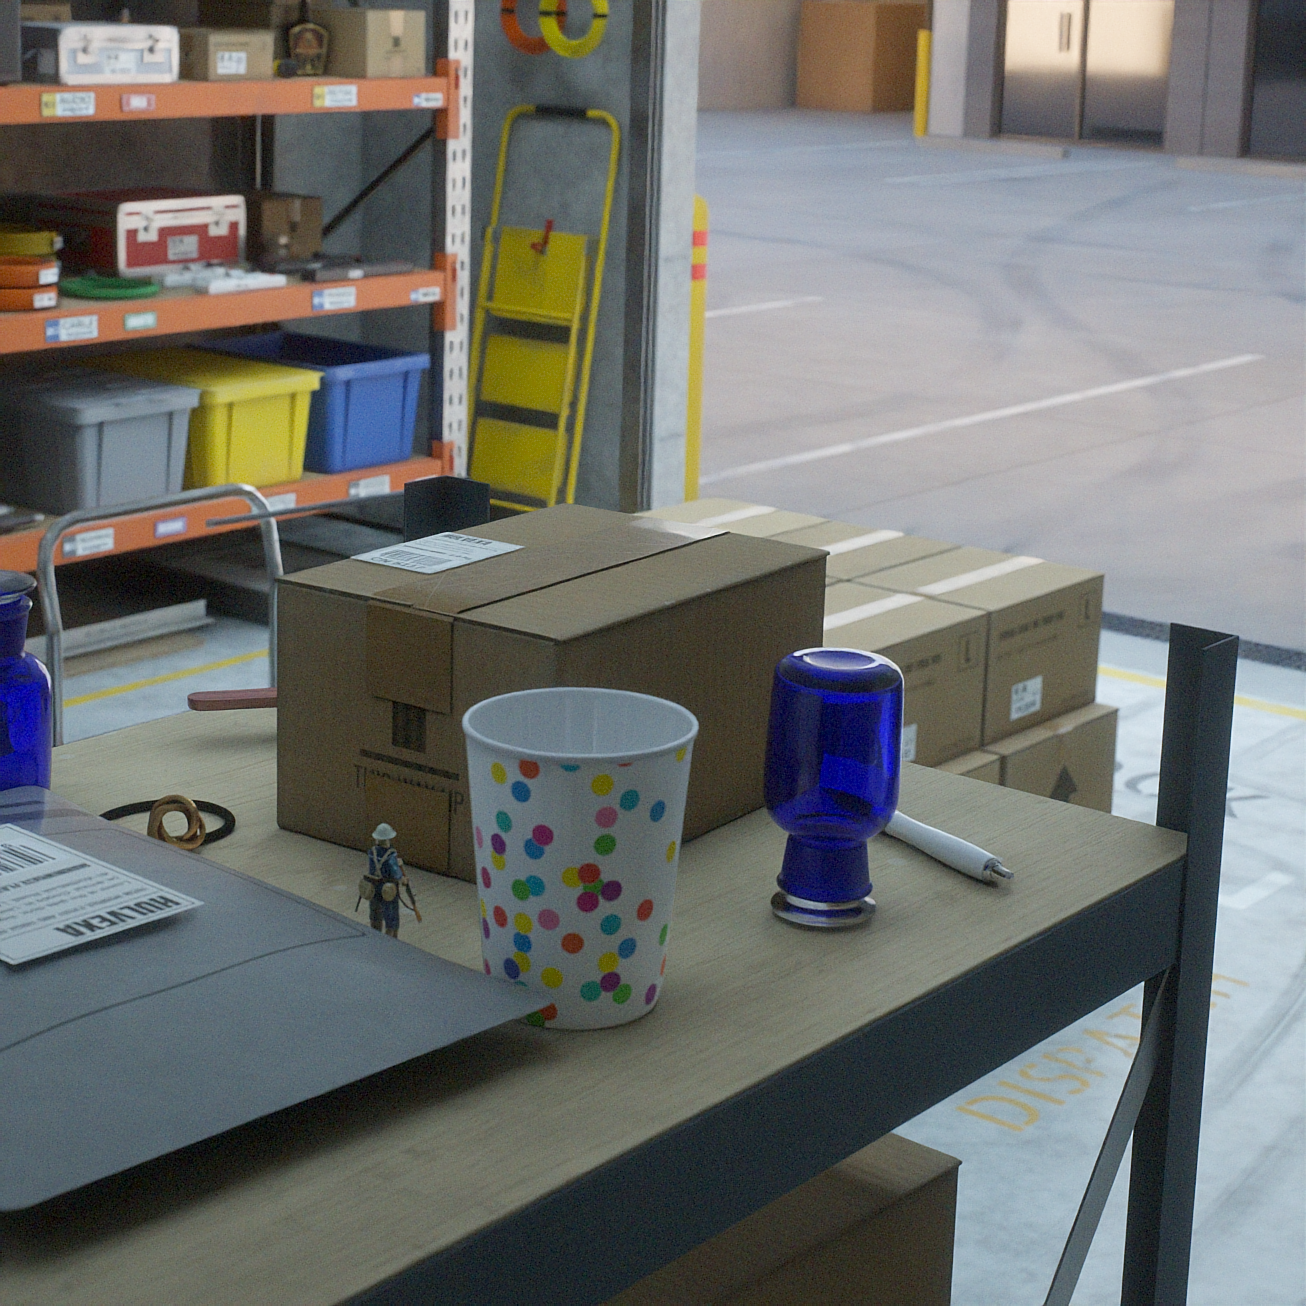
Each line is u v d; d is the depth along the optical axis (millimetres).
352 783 1158
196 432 6649
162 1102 847
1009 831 1218
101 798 1223
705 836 1198
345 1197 842
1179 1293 1257
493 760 959
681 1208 911
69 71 6089
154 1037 879
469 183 7167
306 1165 863
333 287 6817
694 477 7869
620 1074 941
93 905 964
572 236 7515
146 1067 862
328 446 6975
